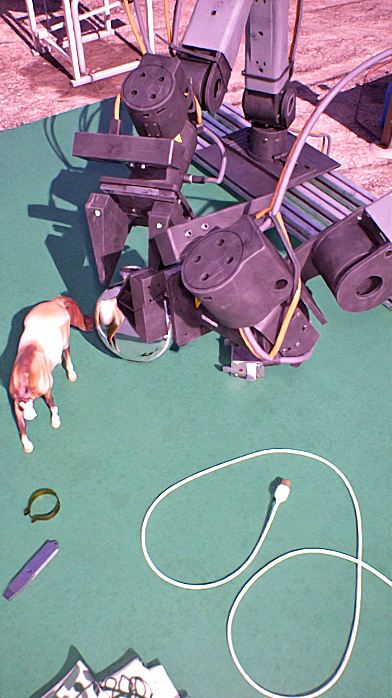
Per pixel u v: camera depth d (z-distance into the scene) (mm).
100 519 696
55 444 764
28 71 3109
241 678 586
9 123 2754
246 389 820
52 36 3400
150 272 589
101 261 734
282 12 888
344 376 833
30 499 714
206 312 578
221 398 810
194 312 595
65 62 3176
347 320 904
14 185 1147
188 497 714
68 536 683
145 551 667
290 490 719
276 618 622
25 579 645
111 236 736
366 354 859
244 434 772
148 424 783
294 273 493
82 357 860
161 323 608
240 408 799
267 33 912
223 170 731
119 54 3233
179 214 696
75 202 1108
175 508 705
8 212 1090
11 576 653
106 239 728
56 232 1050
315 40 3339
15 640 610
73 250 1017
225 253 482
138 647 605
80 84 2997
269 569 656
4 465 744
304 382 827
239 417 789
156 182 694
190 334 609
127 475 734
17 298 941
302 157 1135
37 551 672
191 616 624
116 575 653
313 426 779
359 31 3416
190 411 796
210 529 687
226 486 723
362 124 2723
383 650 601
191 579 650
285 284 508
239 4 744
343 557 664
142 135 701
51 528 689
